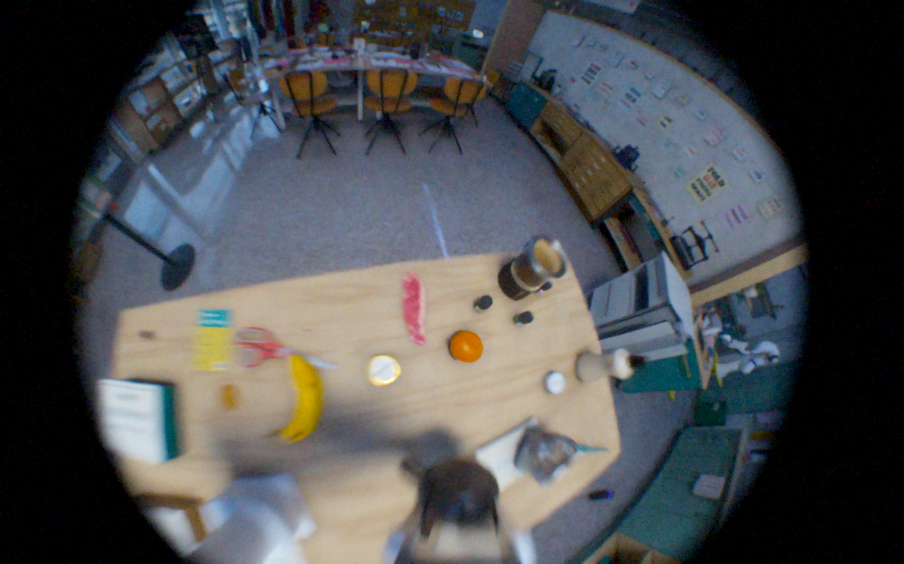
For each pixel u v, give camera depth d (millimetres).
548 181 2309
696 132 894
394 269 421
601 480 1052
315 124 1414
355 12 2748
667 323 681
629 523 746
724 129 622
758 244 619
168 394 177
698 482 604
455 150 2056
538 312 465
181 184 1127
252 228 1205
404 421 319
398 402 330
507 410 364
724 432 810
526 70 2708
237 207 1226
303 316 343
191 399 213
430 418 331
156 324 226
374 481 263
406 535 102
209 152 1346
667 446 1295
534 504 287
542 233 1851
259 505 145
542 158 2566
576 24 1402
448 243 1533
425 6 2958
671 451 1219
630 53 1073
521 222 1828
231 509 125
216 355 259
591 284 1787
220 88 1955
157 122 946
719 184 863
